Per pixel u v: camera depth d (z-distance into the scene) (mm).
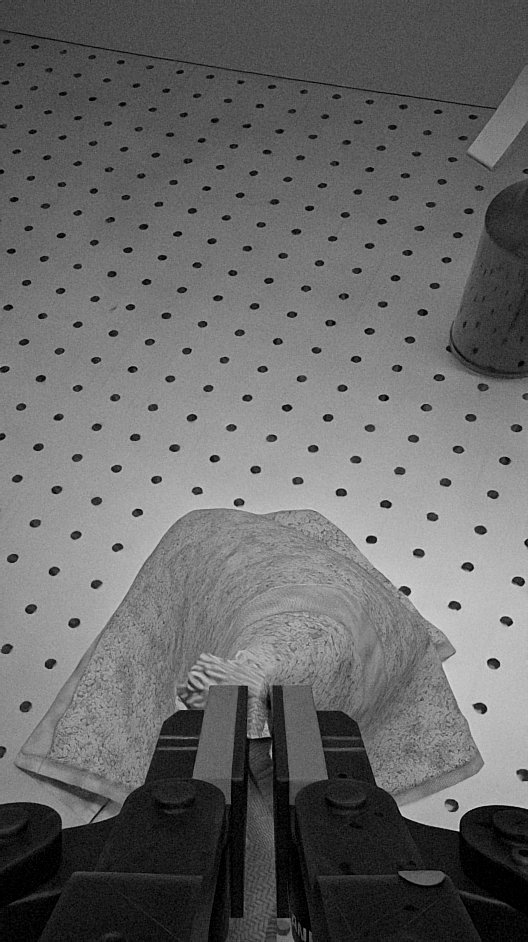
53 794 357
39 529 426
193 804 93
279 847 102
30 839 86
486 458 427
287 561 245
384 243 508
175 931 65
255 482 430
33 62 624
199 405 458
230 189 542
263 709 131
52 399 468
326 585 218
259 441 443
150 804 93
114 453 446
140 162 561
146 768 310
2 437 465
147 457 443
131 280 509
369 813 91
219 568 287
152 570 375
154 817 90
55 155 571
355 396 453
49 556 418
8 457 450
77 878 72
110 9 589
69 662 390
